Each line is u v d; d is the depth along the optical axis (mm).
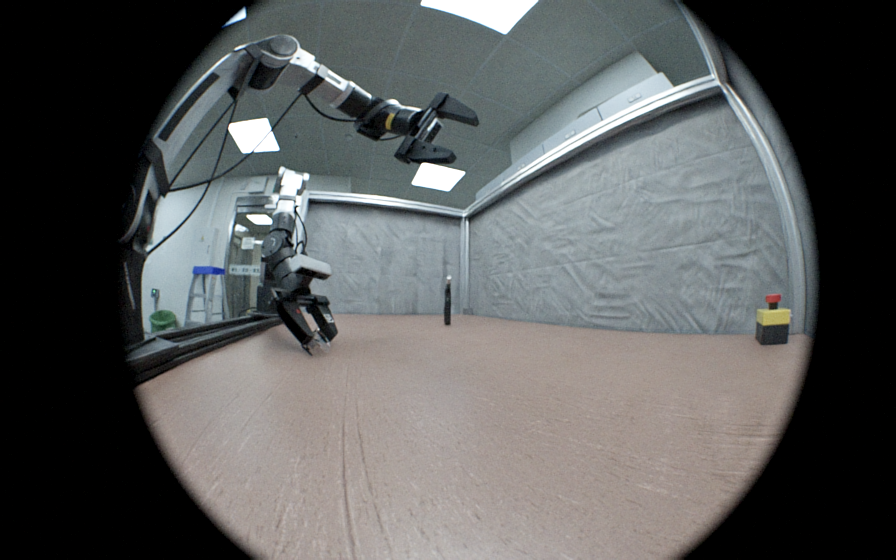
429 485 72
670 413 93
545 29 648
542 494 62
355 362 259
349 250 988
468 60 996
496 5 511
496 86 1248
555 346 377
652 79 366
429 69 1067
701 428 59
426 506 57
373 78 1068
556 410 145
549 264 731
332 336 332
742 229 181
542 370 249
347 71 927
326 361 243
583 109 1118
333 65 823
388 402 160
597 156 538
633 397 137
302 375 180
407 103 1412
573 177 630
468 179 2828
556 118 1370
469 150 2165
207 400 62
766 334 89
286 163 1853
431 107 291
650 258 414
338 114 1370
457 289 1252
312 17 329
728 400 64
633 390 150
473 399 177
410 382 212
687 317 321
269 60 88
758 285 148
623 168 461
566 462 82
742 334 175
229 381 106
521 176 802
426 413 148
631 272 468
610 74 818
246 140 1162
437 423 134
